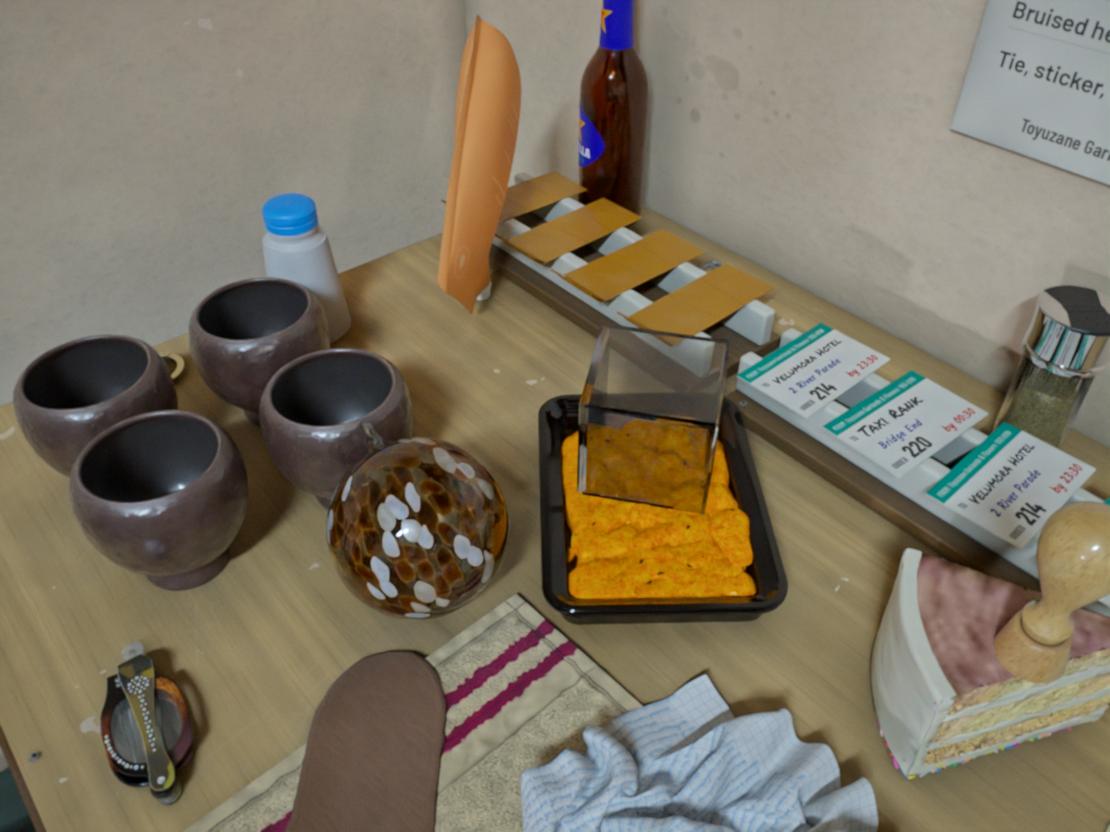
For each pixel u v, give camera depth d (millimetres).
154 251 895
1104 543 344
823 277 765
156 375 558
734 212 811
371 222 1047
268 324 661
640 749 449
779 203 768
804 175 736
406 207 1068
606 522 557
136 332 926
